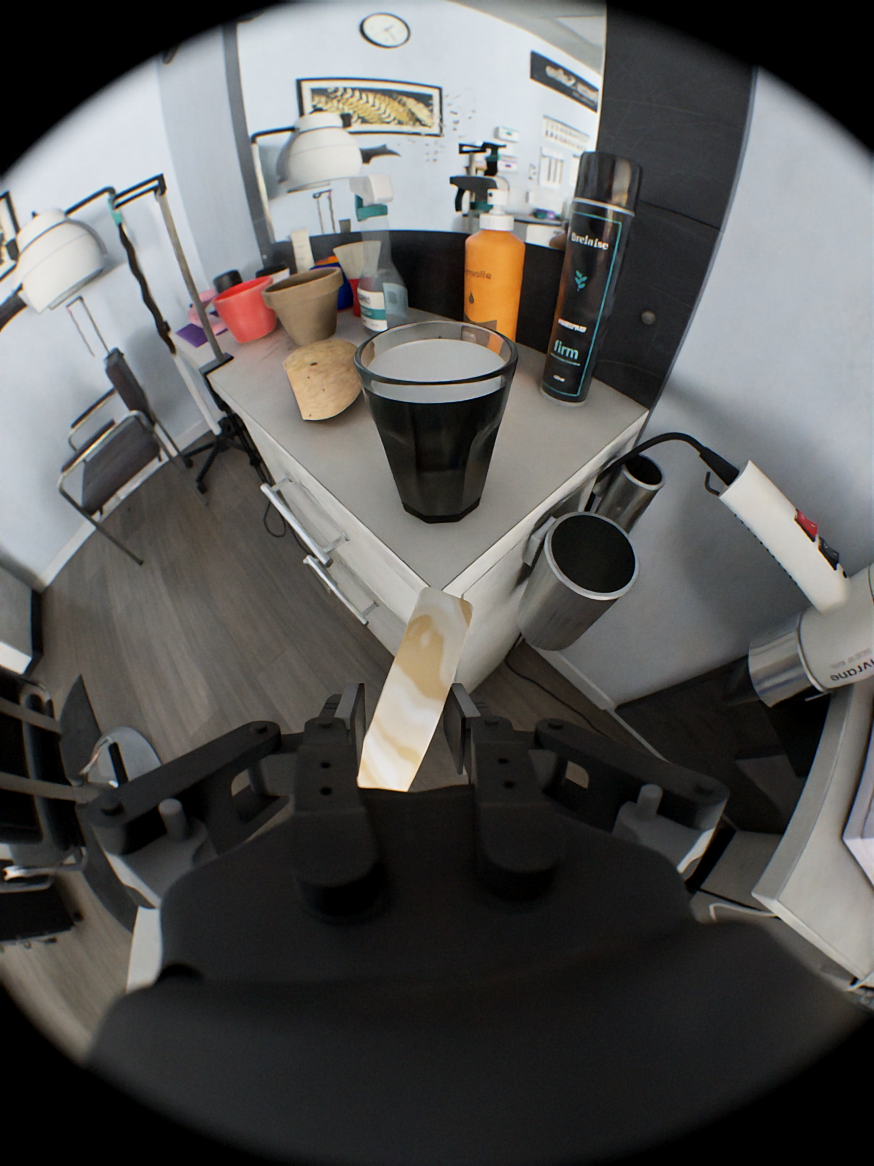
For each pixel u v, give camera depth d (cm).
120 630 108.1
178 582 118.8
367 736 12.0
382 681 102.8
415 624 13.4
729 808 65.6
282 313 32.6
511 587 35.5
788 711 25.0
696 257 15.2
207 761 5.9
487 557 22.8
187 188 44.9
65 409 83.6
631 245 18.5
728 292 16.8
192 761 5.8
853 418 13.8
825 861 9.8
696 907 54.0
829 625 16.7
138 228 50.0
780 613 33.4
